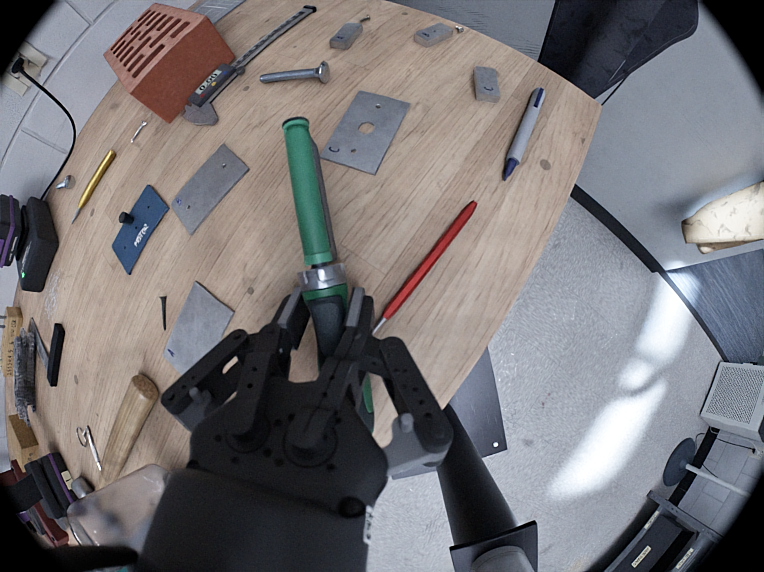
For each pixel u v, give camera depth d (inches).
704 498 22.44
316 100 8.87
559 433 38.46
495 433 39.07
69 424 8.34
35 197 8.96
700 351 36.41
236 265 8.35
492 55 8.66
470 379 40.46
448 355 7.59
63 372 8.67
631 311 39.60
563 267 41.69
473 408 39.88
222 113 9.21
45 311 9.24
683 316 38.00
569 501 36.23
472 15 23.80
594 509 35.16
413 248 8.00
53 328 9.03
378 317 7.85
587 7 13.71
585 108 8.14
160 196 9.00
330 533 2.18
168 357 8.09
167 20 7.29
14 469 6.93
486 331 7.58
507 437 39.29
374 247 8.08
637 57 14.81
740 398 23.99
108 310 8.68
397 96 8.65
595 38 14.13
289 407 4.07
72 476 8.01
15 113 5.27
